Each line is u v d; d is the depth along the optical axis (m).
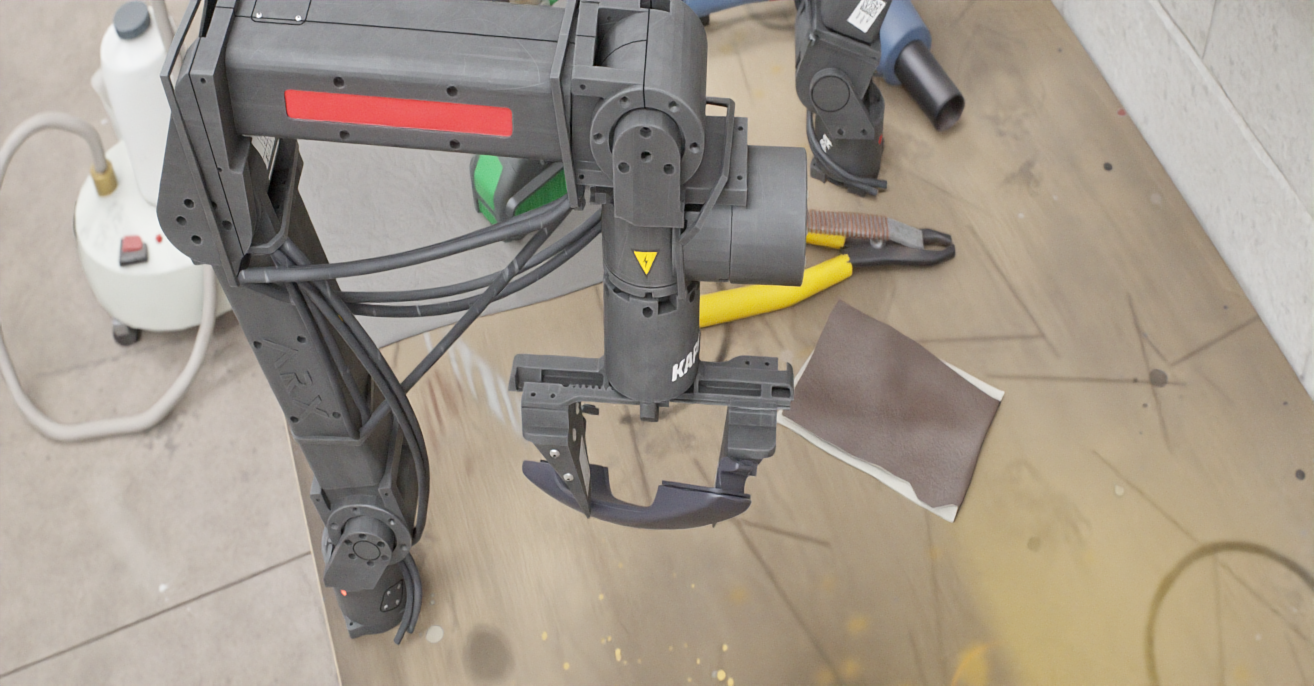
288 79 0.740
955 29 1.384
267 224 0.806
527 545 1.104
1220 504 1.086
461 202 1.294
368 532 0.970
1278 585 1.045
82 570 2.190
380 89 0.741
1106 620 1.041
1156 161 1.281
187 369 2.328
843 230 1.202
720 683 1.034
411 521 0.990
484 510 1.123
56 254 2.550
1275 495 1.087
